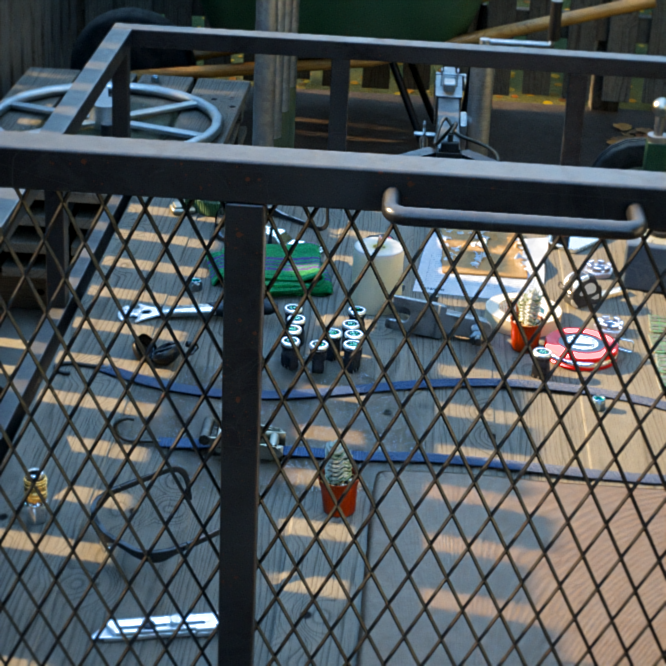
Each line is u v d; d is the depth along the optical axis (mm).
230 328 1340
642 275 2928
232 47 3183
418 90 5270
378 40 3180
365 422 2462
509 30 4699
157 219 3144
